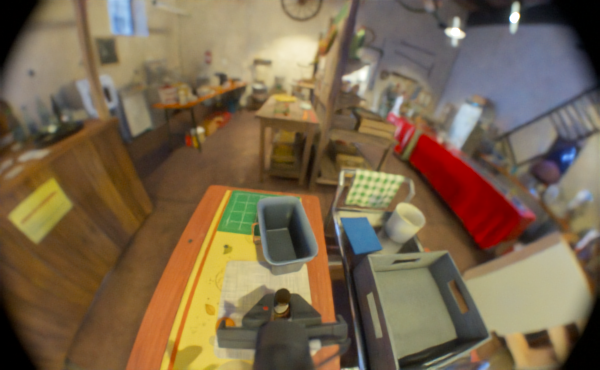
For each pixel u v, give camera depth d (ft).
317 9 10.047
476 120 8.557
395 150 10.646
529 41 4.567
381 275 1.583
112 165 2.830
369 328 1.096
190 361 0.788
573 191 3.477
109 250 2.758
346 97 4.402
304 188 6.628
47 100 3.147
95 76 1.930
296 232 1.607
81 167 2.053
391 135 5.104
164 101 5.653
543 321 1.345
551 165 4.848
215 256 1.506
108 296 2.348
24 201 0.974
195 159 7.141
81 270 1.948
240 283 1.345
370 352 0.975
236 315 1.127
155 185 5.408
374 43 11.821
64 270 1.574
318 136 9.640
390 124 5.282
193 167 6.642
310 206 2.280
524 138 6.513
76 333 1.475
